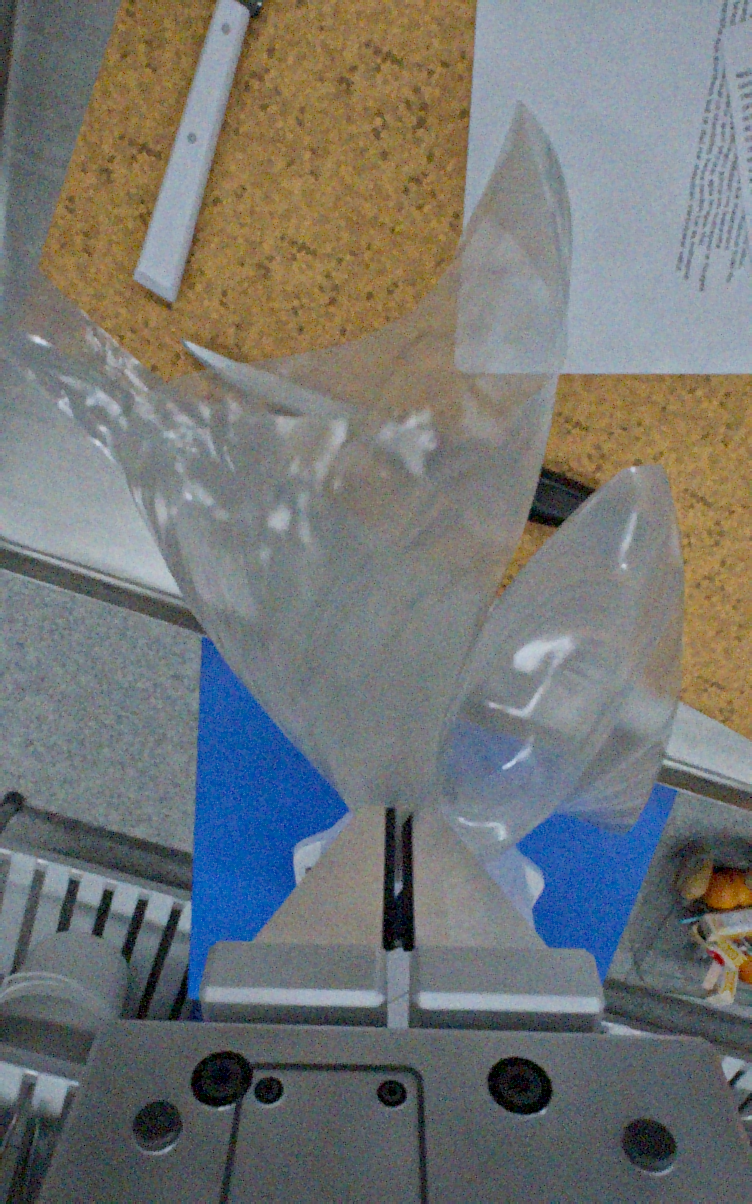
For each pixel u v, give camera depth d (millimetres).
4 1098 1134
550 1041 112
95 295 404
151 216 387
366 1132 103
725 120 361
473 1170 98
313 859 610
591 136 365
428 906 145
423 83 359
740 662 488
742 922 1497
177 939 1516
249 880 634
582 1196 95
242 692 554
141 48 356
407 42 352
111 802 1564
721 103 358
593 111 361
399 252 391
